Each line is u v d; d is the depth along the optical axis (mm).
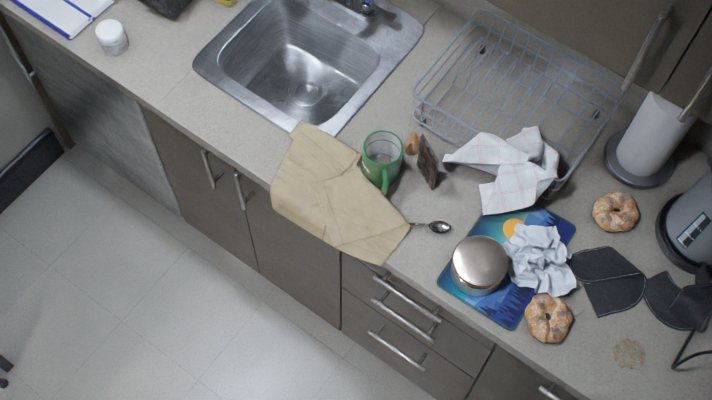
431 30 1889
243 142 1744
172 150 2073
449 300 1588
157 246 2609
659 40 1172
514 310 1576
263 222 2055
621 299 1591
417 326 1924
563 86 1793
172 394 2394
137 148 2312
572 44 1287
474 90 1814
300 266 2142
